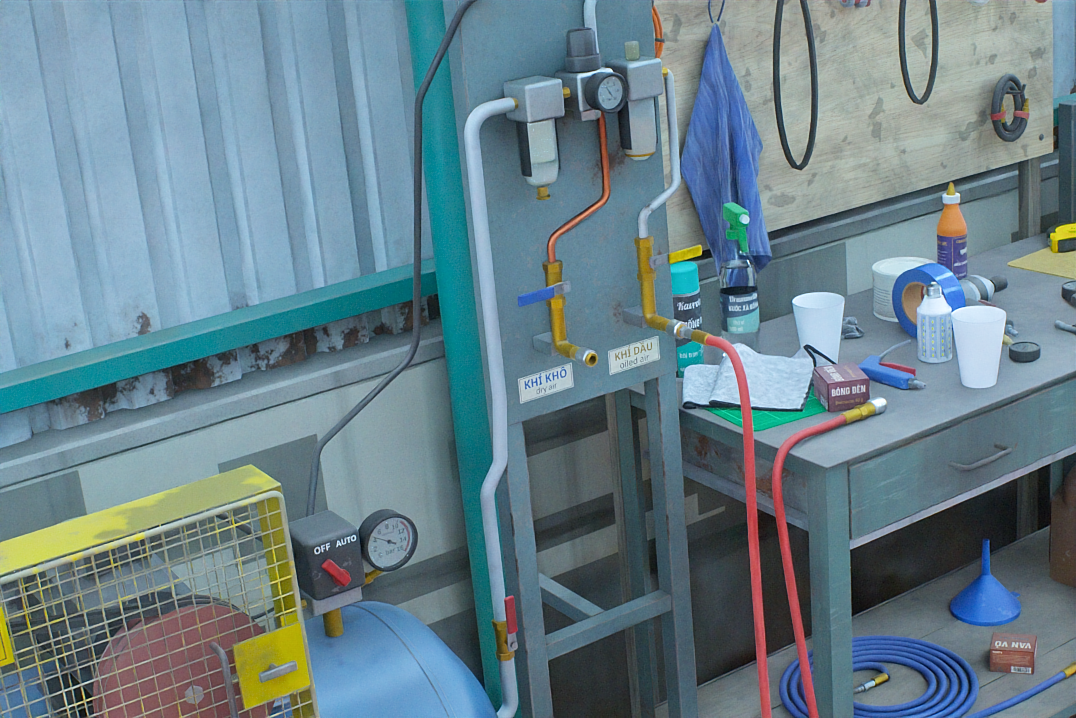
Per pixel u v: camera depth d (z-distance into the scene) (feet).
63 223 8.649
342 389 9.527
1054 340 9.736
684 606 9.540
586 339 8.687
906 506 8.861
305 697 7.059
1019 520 12.689
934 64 10.673
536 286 8.434
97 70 8.552
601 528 10.825
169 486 9.067
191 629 6.656
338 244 9.574
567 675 10.964
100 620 6.443
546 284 8.276
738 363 8.120
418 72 9.077
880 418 8.867
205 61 8.937
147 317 9.035
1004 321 9.024
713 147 9.847
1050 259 11.195
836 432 8.744
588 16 8.153
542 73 8.154
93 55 8.521
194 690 6.698
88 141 8.620
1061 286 10.663
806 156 10.261
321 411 9.482
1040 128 11.587
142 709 6.507
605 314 8.716
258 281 9.356
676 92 9.760
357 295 9.441
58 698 7.399
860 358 9.757
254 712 6.910
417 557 10.084
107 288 8.897
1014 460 9.276
